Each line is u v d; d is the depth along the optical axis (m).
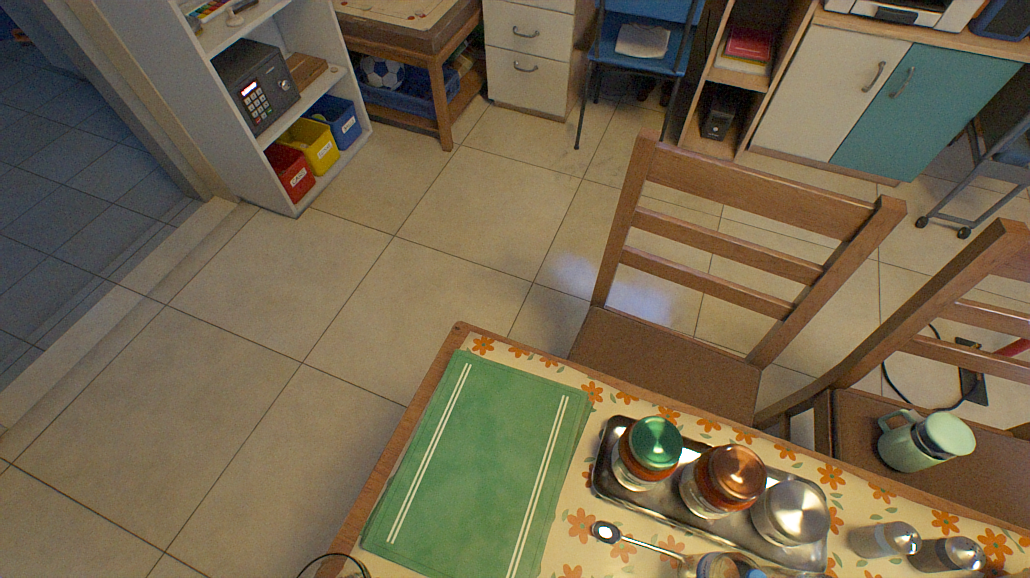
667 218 0.911
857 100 1.741
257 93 1.547
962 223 1.784
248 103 1.527
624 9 1.586
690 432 0.671
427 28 1.772
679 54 1.631
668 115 1.866
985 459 0.942
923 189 1.989
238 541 1.256
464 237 1.847
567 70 1.966
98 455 1.382
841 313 1.649
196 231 1.867
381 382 1.508
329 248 1.817
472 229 1.870
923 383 1.502
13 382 1.511
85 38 1.395
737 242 0.877
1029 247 0.697
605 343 1.091
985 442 0.961
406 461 0.626
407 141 2.171
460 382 0.689
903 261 1.776
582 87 2.355
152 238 1.847
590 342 1.092
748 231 1.861
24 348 1.579
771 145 2.007
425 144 2.159
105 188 2.003
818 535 0.537
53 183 2.021
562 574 0.575
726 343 1.584
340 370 1.532
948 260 1.778
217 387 1.500
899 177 1.903
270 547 1.248
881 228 0.734
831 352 1.564
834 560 0.582
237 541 1.256
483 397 0.676
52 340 1.596
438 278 1.737
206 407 1.463
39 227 1.881
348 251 1.809
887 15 1.516
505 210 1.927
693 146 2.044
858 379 0.997
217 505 1.306
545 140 2.172
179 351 1.572
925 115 1.693
